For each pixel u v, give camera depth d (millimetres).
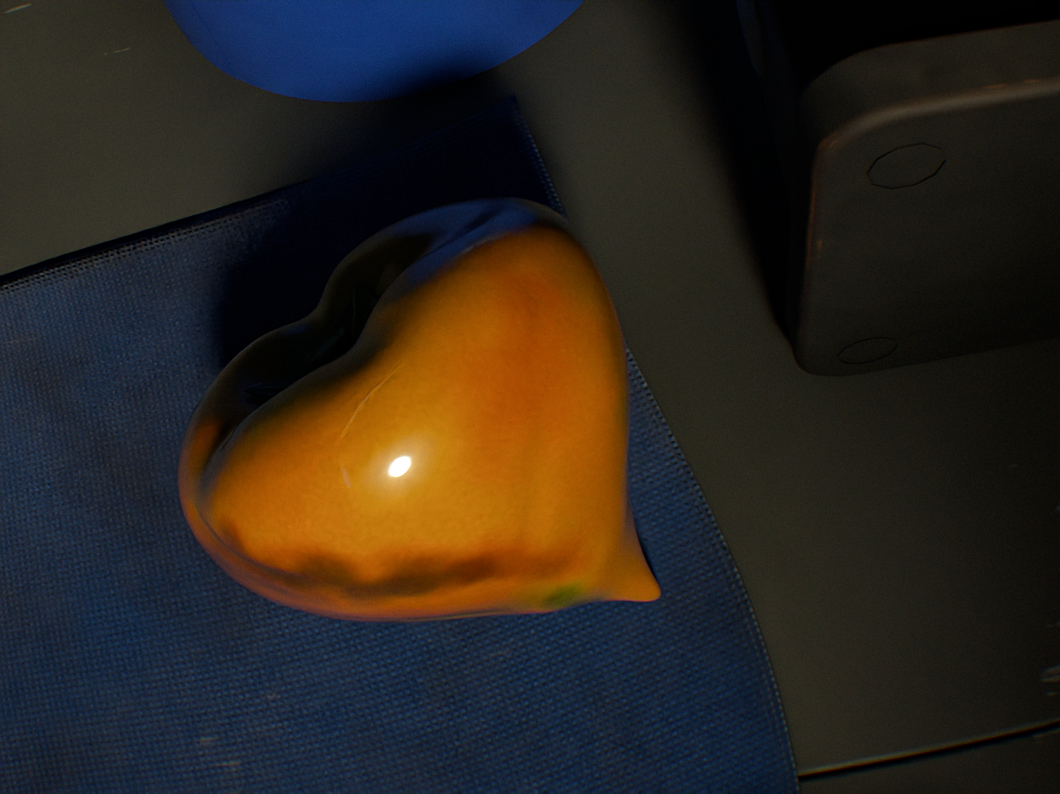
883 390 216
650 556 215
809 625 202
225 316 261
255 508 171
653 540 216
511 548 172
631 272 240
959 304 192
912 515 204
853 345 204
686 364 229
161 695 228
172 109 290
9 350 273
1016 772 179
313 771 214
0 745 232
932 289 186
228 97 287
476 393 163
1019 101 140
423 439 162
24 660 239
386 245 205
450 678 215
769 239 235
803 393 220
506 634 216
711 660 204
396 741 213
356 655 222
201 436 197
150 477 249
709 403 224
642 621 210
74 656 237
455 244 179
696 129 250
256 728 221
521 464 167
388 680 218
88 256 277
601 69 262
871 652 196
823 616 202
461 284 169
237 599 233
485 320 165
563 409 169
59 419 261
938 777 183
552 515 174
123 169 287
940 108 142
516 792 203
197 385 255
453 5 249
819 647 200
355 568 170
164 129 288
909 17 195
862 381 217
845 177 156
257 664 226
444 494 164
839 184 157
